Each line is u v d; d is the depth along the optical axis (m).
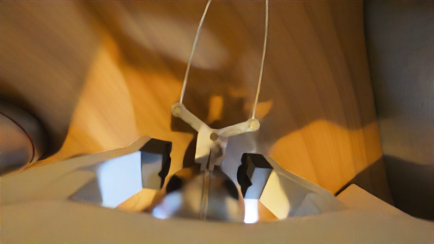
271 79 0.073
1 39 0.056
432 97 0.067
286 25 0.064
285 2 0.059
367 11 0.065
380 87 0.077
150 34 0.060
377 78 0.076
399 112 0.078
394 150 0.094
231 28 0.063
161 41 0.062
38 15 0.054
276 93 0.075
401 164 0.097
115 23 0.056
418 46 0.061
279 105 0.078
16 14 0.053
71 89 0.063
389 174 0.110
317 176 0.098
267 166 0.053
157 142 0.053
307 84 0.075
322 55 0.070
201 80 0.070
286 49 0.068
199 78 0.070
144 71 0.066
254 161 0.056
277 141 0.084
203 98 0.073
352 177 0.106
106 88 0.066
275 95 0.076
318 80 0.075
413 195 0.108
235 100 0.075
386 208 0.081
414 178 0.097
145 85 0.068
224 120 0.077
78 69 0.061
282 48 0.068
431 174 0.089
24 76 0.060
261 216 0.105
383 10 0.062
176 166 0.084
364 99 0.082
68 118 0.068
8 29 0.055
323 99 0.079
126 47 0.060
